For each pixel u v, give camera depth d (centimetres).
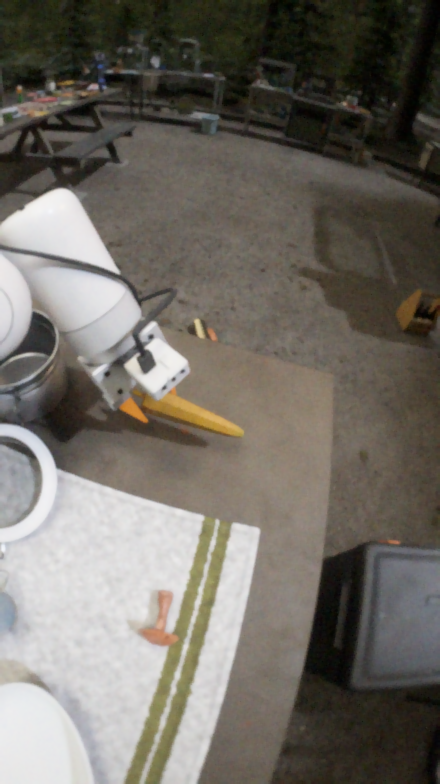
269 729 18.5
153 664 23.2
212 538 32.8
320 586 73.7
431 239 311.8
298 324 195.2
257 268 229.4
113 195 288.8
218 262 229.6
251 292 210.7
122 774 14.4
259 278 221.8
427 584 53.8
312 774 48.2
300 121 434.1
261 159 401.1
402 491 127.0
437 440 145.6
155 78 433.2
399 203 371.3
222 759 16.3
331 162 442.6
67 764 14.1
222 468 39.1
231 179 338.2
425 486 128.2
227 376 48.6
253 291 211.8
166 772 14.9
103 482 36.5
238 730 18.6
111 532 32.3
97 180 310.8
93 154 365.2
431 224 343.7
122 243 235.9
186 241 244.2
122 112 538.8
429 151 402.7
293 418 44.5
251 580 30.1
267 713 19.8
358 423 151.5
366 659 43.8
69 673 21.5
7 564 28.1
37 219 22.1
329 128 427.3
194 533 33.1
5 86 732.5
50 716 17.5
